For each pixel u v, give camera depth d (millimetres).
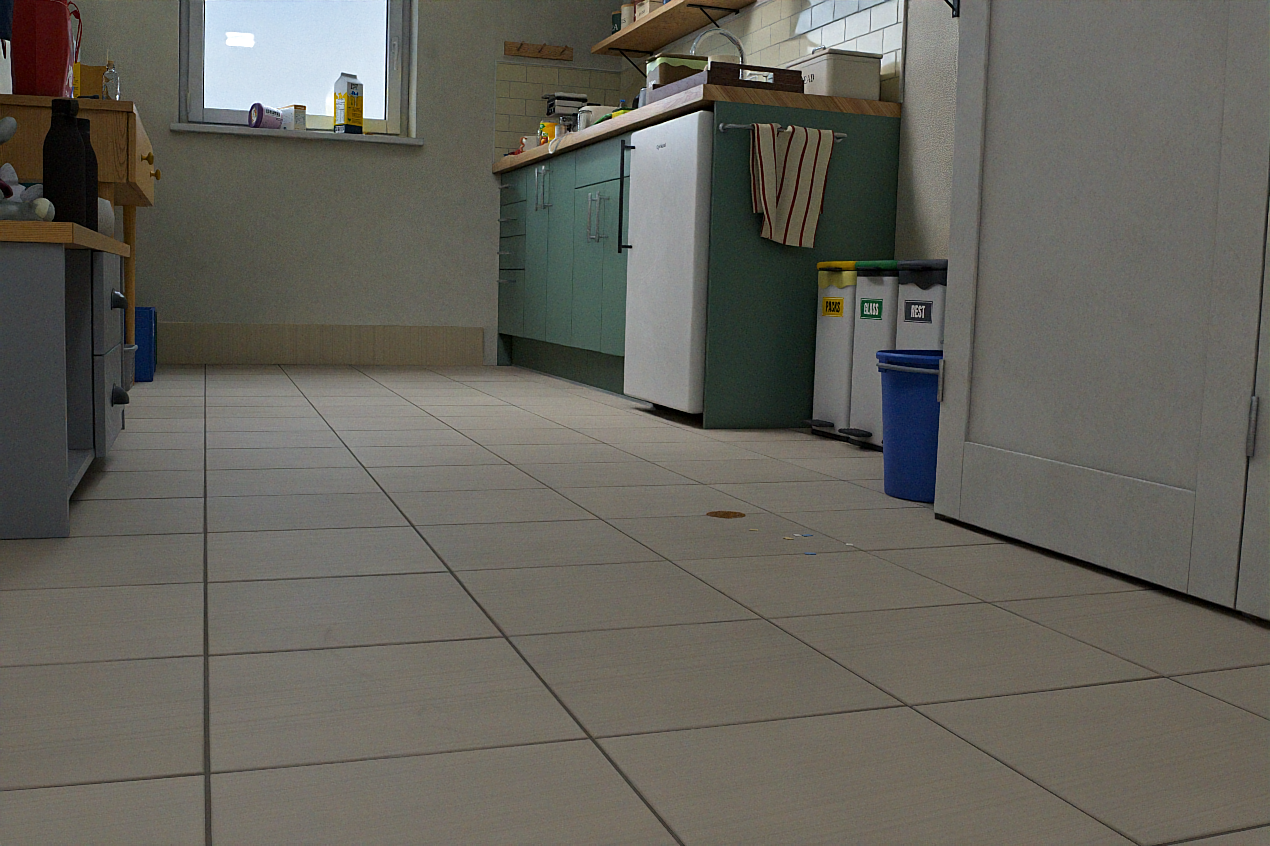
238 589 1445
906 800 895
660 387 3478
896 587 1557
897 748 999
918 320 2731
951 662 1241
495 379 4764
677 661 1220
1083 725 1063
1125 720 1078
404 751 960
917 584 1577
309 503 2012
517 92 5465
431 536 1784
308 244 5242
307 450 2636
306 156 5198
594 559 1668
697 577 1588
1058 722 1070
